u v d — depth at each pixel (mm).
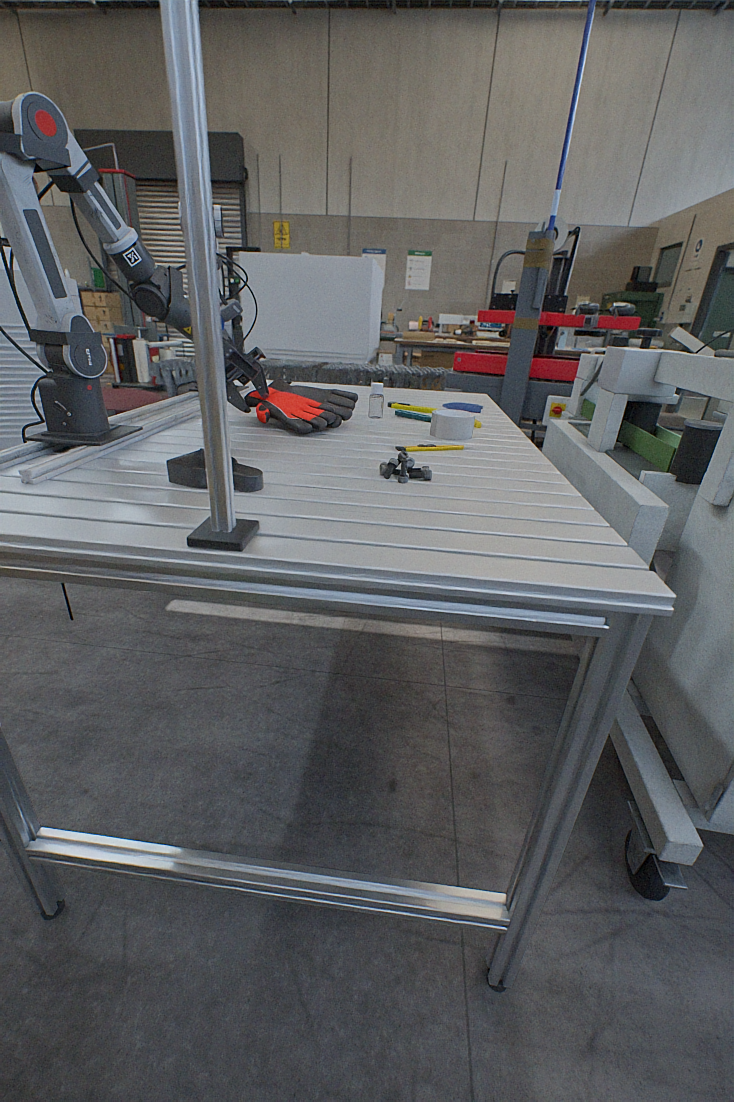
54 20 7346
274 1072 706
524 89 7087
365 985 804
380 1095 690
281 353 3782
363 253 8230
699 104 6941
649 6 6506
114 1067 702
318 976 812
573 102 1869
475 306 8391
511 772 1204
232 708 1353
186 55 336
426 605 496
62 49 7488
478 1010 782
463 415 1047
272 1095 685
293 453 848
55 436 764
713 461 918
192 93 345
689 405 7766
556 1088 705
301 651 1598
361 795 1126
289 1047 731
